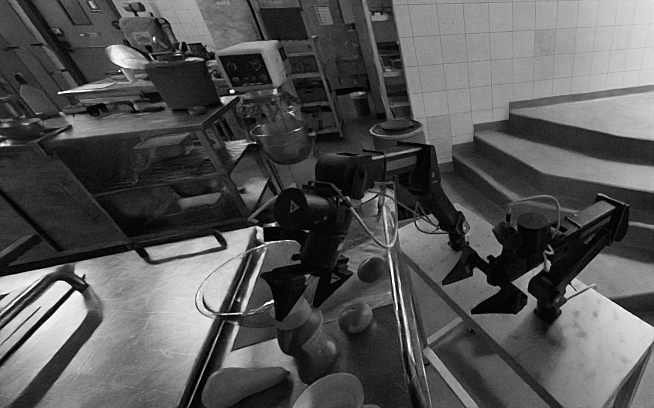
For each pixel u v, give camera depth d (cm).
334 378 56.1
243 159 377.8
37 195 192.3
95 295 76.0
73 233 208.1
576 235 71.9
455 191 270.9
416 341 67.7
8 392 57.0
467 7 240.1
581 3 268.9
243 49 194.0
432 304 190.3
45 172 188.3
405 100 329.3
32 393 56.7
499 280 59.6
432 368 157.0
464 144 295.3
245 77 198.2
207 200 248.8
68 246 210.7
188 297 74.8
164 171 224.2
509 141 277.3
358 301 77.0
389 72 263.3
